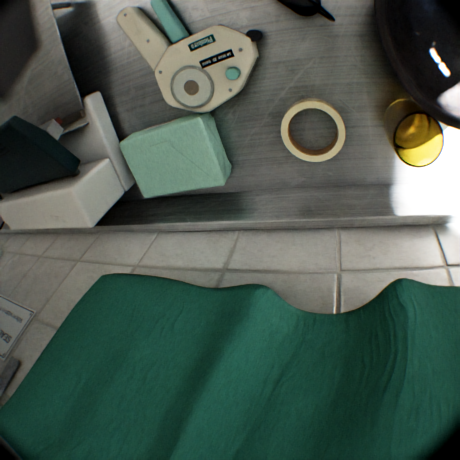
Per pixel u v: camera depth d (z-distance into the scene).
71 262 0.509
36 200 0.447
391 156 0.386
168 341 0.204
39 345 0.343
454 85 0.252
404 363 0.125
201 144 0.421
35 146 0.344
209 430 0.138
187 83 0.378
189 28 0.354
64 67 0.376
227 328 0.197
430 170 0.371
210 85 0.372
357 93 0.347
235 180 0.503
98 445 0.133
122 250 0.497
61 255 0.543
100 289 0.274
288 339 0.199
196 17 0.340
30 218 0.494
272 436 0.134
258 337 0.192
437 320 0.146
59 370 0.186
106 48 0.401
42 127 0.373
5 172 0.429
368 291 0.296
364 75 0.327
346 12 0.277
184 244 0.464
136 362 0.188
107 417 0.150
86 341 0.210
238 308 0.210
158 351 0.197
